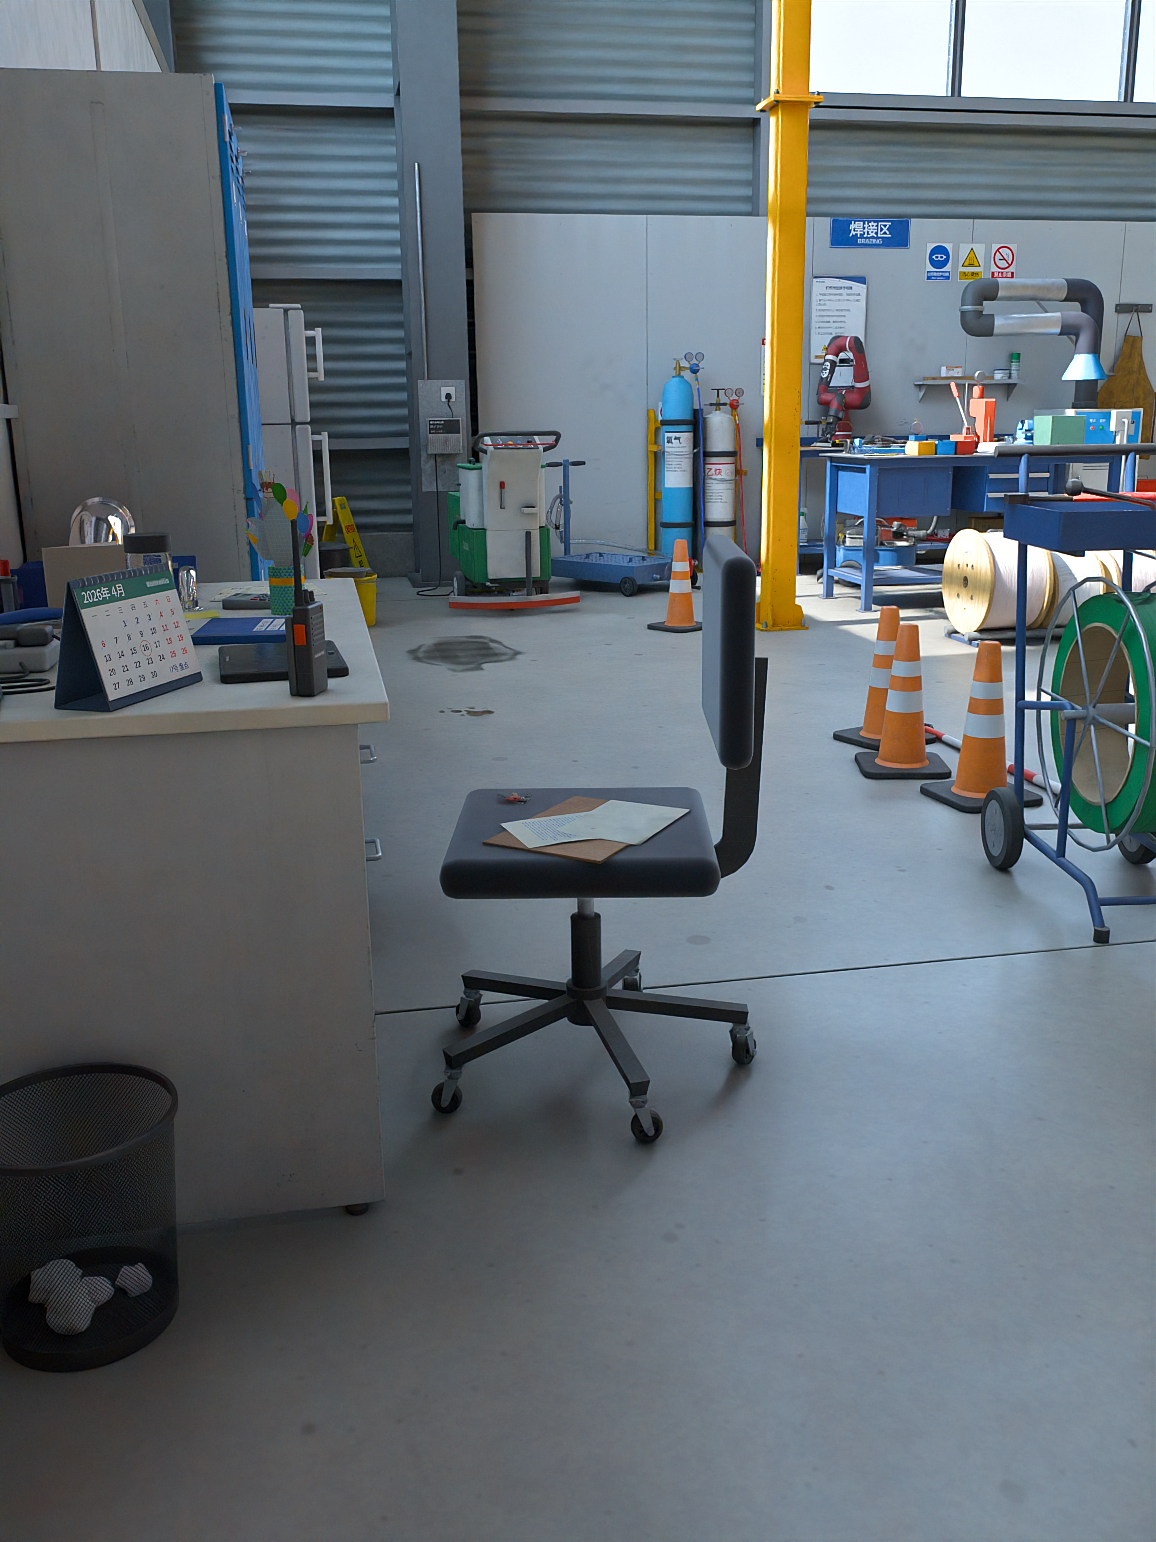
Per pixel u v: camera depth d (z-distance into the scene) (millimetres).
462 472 7848
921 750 4226
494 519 7601
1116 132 9953
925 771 4170
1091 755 3184
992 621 6437
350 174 9011
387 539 9479
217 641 2177
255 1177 1883
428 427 8663
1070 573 6450
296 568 1724
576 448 9541
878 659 4563
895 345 9799
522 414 9411
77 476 2988
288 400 4548
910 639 4156
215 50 8687
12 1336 1627
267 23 8700
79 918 1745
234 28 8659
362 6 8791
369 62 8874
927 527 10195
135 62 5937
